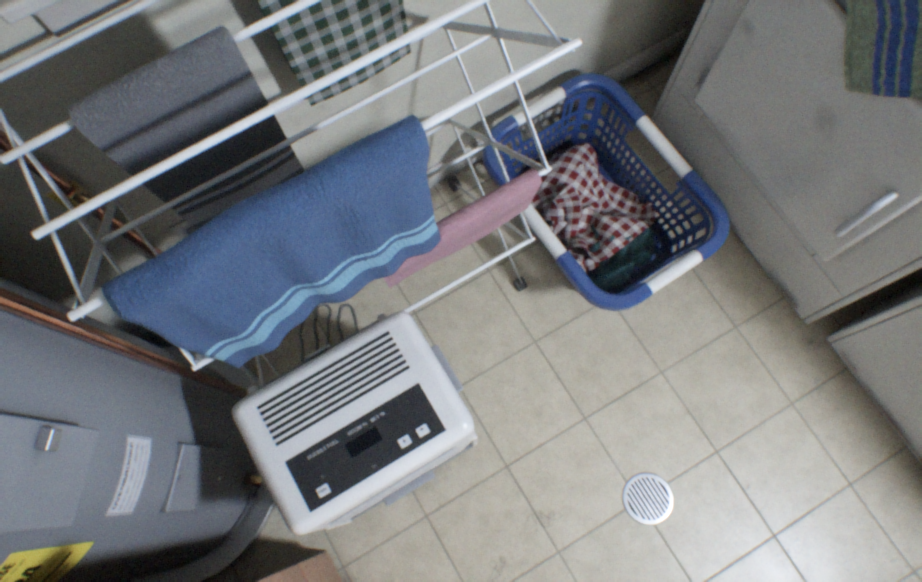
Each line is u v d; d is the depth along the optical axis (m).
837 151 1.255
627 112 1.669
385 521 1.650
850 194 1.284
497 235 1.838
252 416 1.170
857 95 1.142
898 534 1.597
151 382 1.166
